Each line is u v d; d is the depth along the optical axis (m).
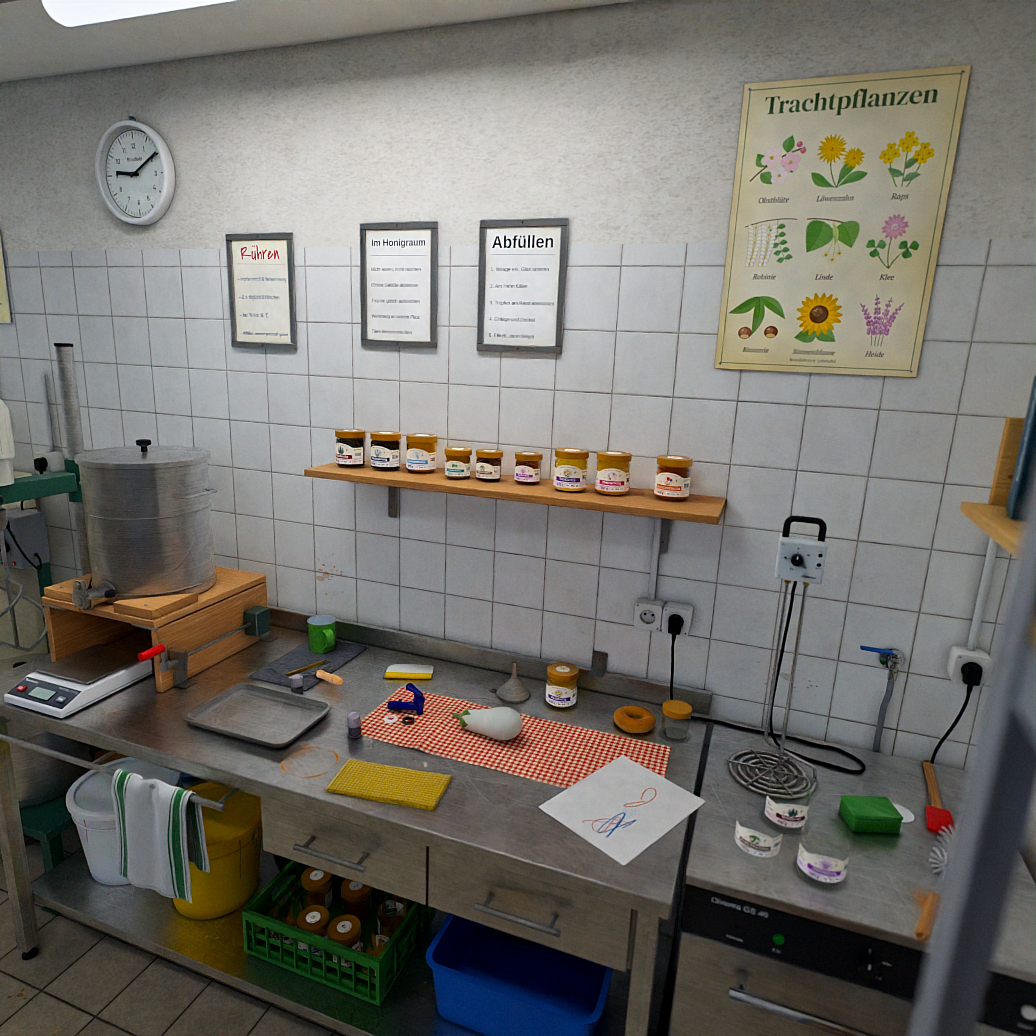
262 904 1.810
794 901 1.181
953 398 1.467
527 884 1.284
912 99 1.379
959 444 1.481
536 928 1.243
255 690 1.792
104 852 1.948
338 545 2.104
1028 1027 1.089
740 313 1.572
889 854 1.304
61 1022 1.798
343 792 1.411
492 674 1.959
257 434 2.121
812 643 1.677
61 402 2.222
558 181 1.653
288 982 1.714
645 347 1.665
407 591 2.053
